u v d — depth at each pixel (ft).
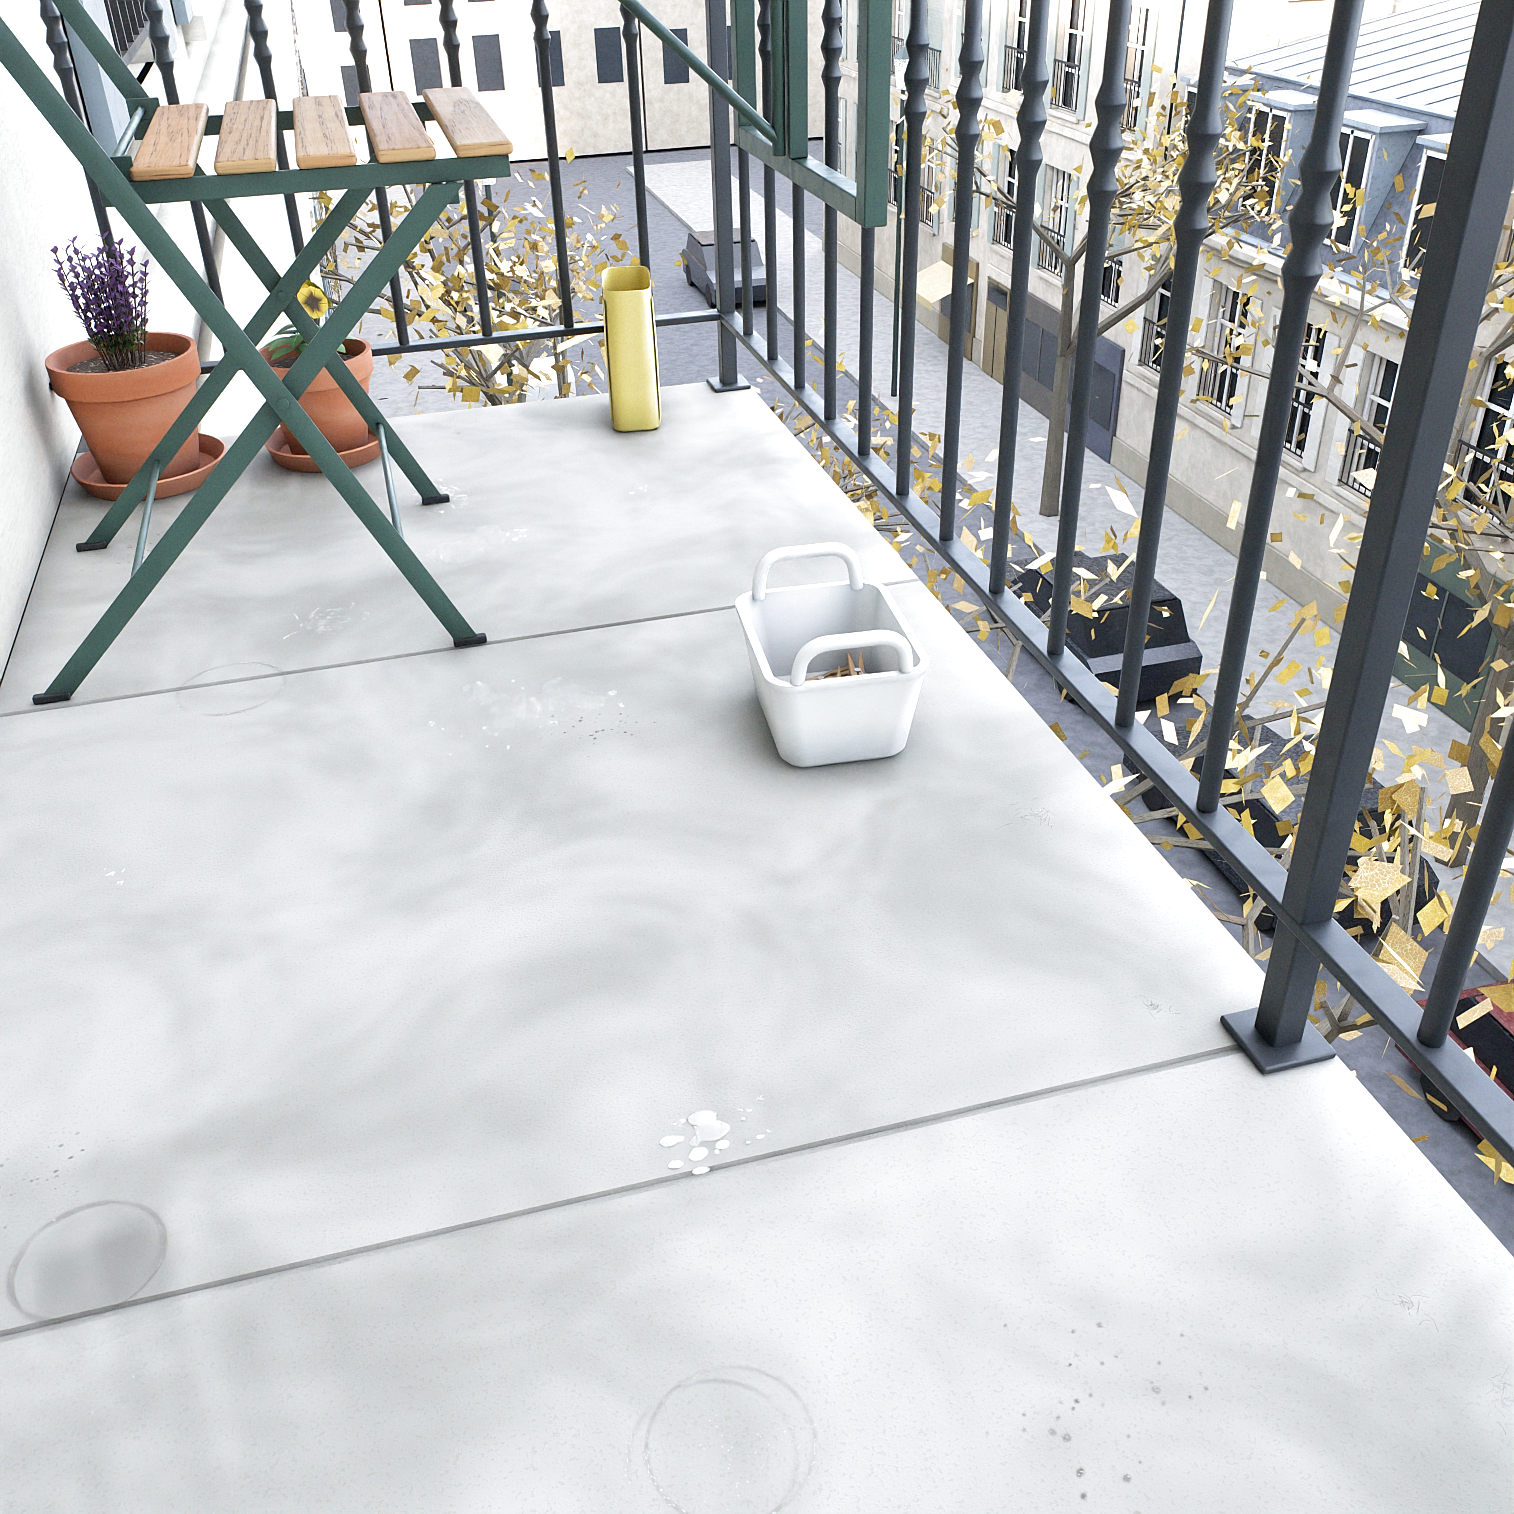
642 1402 2.359
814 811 3.765
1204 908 3.389
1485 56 2.000
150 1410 2.370
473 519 5.437
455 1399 2.373
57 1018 3.172
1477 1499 2.188
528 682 4.378
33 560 5.127
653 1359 2.425
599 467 5.851
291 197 5.758
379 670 4.466
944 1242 2.610
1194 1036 3.035
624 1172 2.766
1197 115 2.705
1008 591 4.043
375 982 3.245
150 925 3.437
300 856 3.656
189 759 4.058
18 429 5.235
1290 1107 2.861
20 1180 2.788
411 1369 2.421
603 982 3.225
